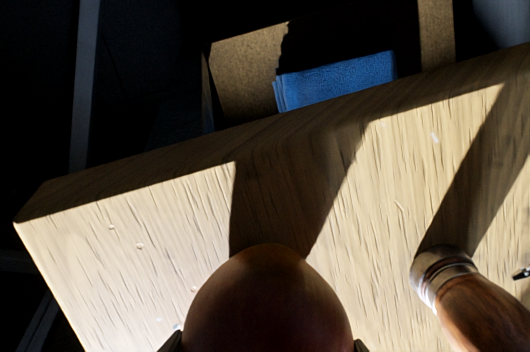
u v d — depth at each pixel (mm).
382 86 191
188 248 173
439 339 212
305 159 165
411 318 204
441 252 183
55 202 163
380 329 204
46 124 1005
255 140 169
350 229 180
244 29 984
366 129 164
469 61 192
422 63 822
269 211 172
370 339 206
